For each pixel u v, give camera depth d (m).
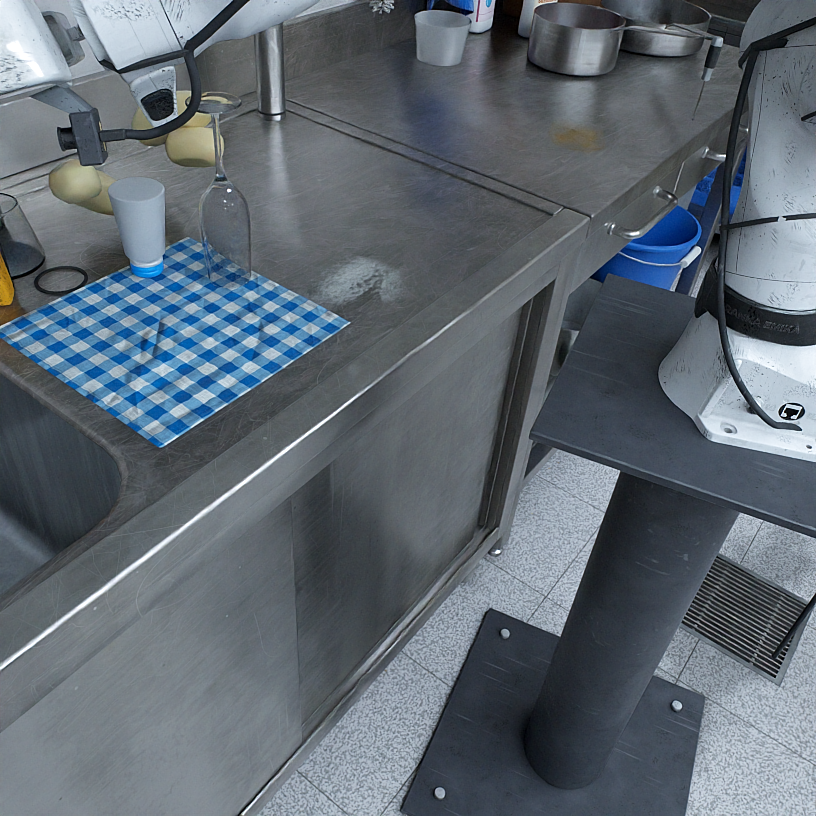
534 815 1.340
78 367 0.824
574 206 1.169
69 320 0.883
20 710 0.624
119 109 1.212
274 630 0.957
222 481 0.715
